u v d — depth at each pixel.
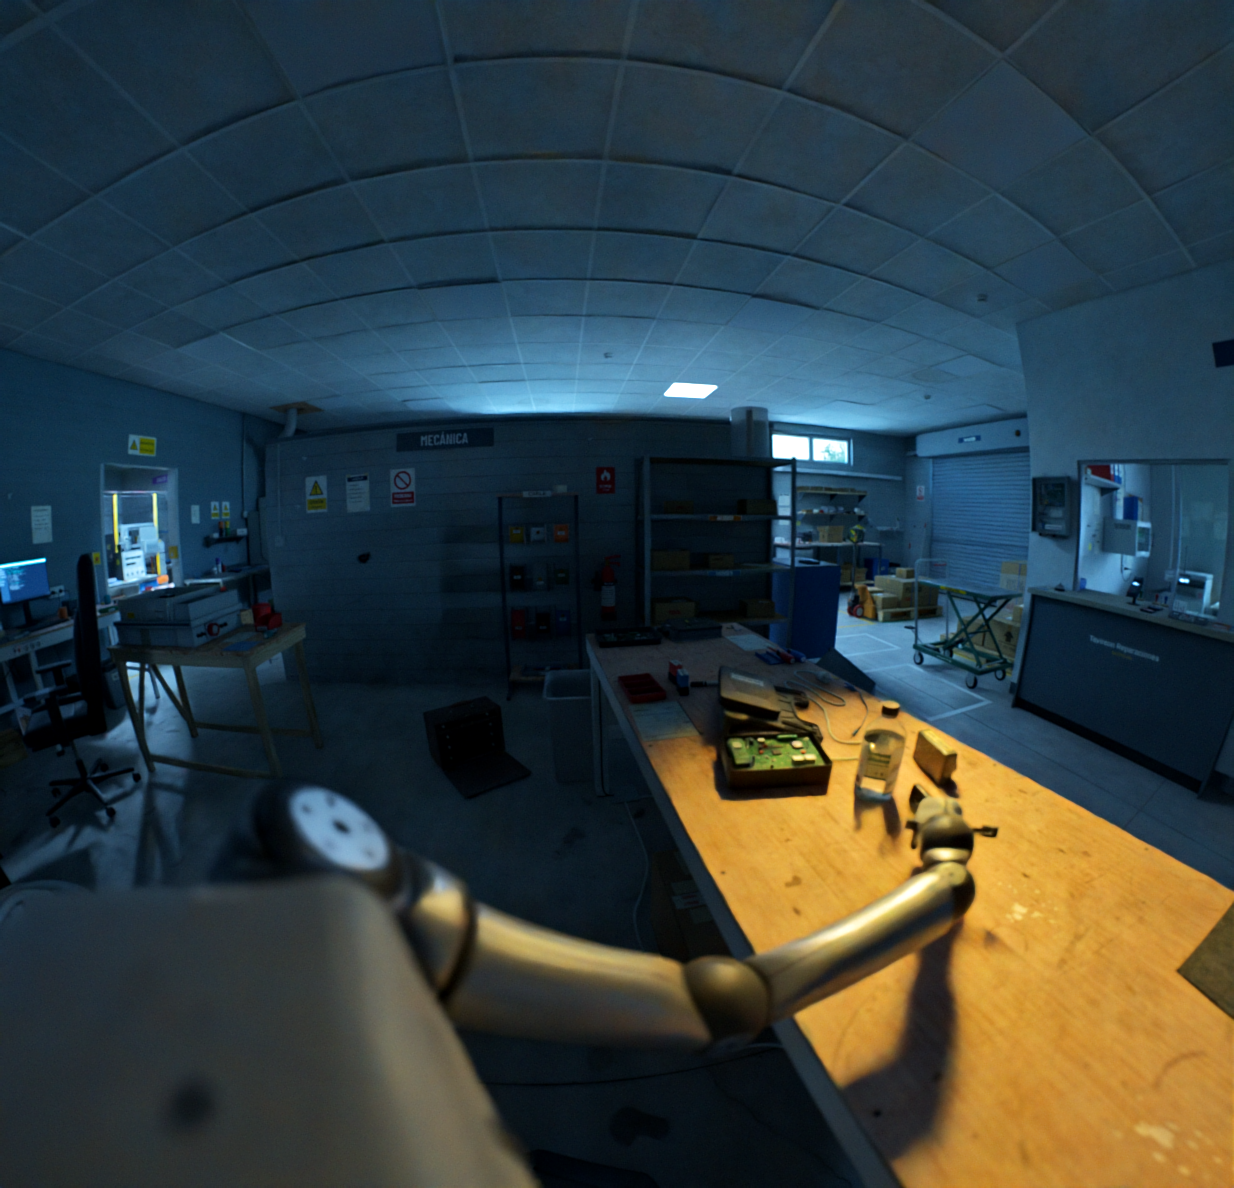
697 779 0.849
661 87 0.980
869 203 1.514
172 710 2.271
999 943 0.315
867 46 0.600
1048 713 2.119
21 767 0.911
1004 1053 0.167
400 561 3.244
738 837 0.661
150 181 0.660
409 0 0.452
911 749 0.866
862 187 1.405
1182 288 0.818
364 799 1.819
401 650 3.338
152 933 0.057
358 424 6.221
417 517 3.215
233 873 0.125
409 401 5.299
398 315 2.820
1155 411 1.264
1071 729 1.893
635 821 1.812
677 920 0.926
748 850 0.626
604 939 1.161
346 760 2.145
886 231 1.713
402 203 1.546
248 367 3.065
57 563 1.654
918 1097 0.164
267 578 5.179
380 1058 0.055
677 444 3.409
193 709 2.375
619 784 2.113
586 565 3.448
